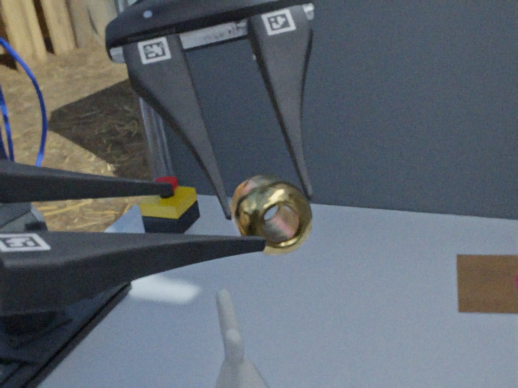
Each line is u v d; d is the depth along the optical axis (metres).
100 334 0.998
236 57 1.182
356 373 0.864
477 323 0.917
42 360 0.907
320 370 0.876
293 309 0.989
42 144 0.944
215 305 1.021
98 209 3.122
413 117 1.109
